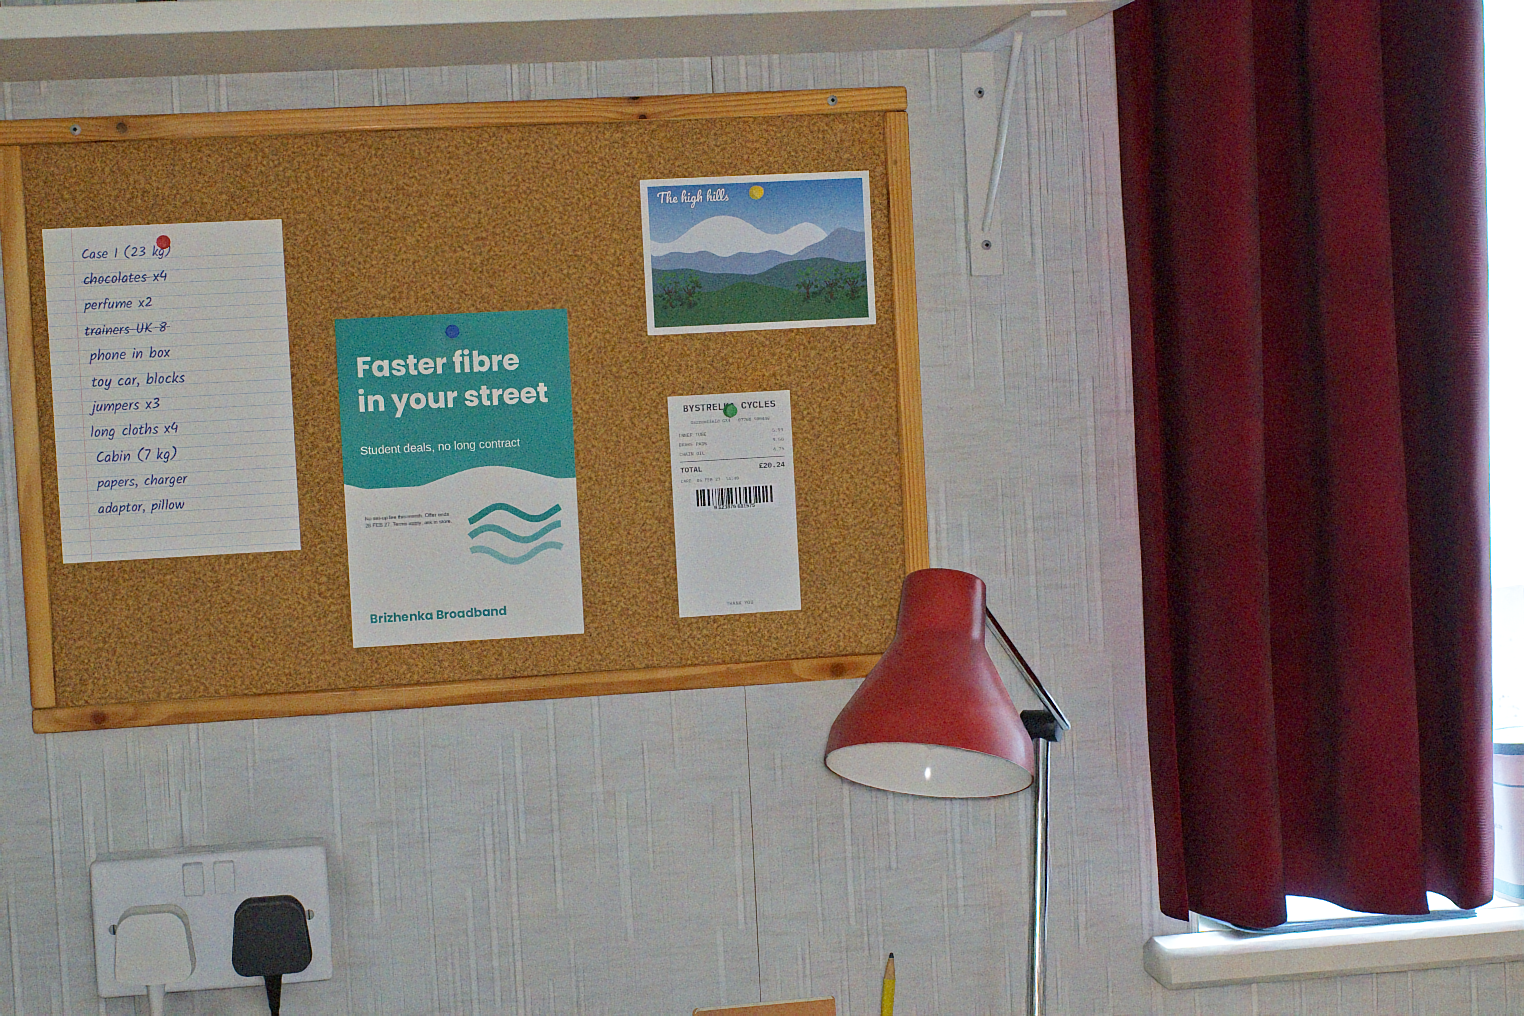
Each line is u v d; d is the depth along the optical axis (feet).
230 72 5.869
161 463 5.885
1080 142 6.171
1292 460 6.102
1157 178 6.013
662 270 6.016
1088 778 6.239
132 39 5.221
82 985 5.947
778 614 6.090
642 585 6.045
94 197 5.845
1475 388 5.886
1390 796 5.877
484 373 5.972
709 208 6.024
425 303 5.952
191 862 5.835
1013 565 6.193
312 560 5.943
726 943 6.140
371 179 5.924
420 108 5.912
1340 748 5.946
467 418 5.971
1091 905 6.253
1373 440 5.836
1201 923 6.373
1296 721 6.143
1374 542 5.851
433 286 5.953
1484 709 5.935
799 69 6.075
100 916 5.813
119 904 5.818
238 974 5.859
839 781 6.159
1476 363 5.885
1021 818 6.221
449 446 5.968
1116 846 6.255
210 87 5.900
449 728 6.032
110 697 5.896
